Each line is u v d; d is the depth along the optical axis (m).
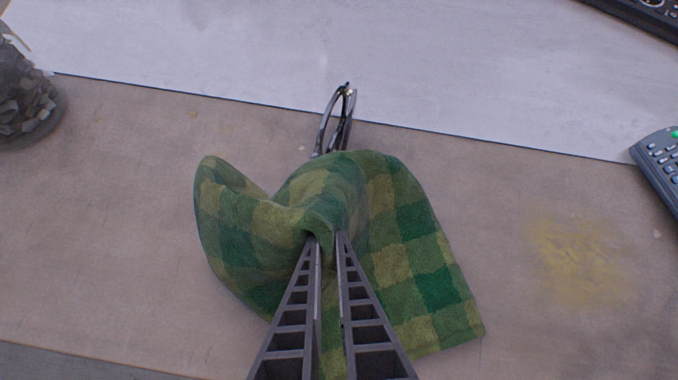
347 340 0.120
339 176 0.229
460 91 0.348
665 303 0.287
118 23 0.362
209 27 0.364
